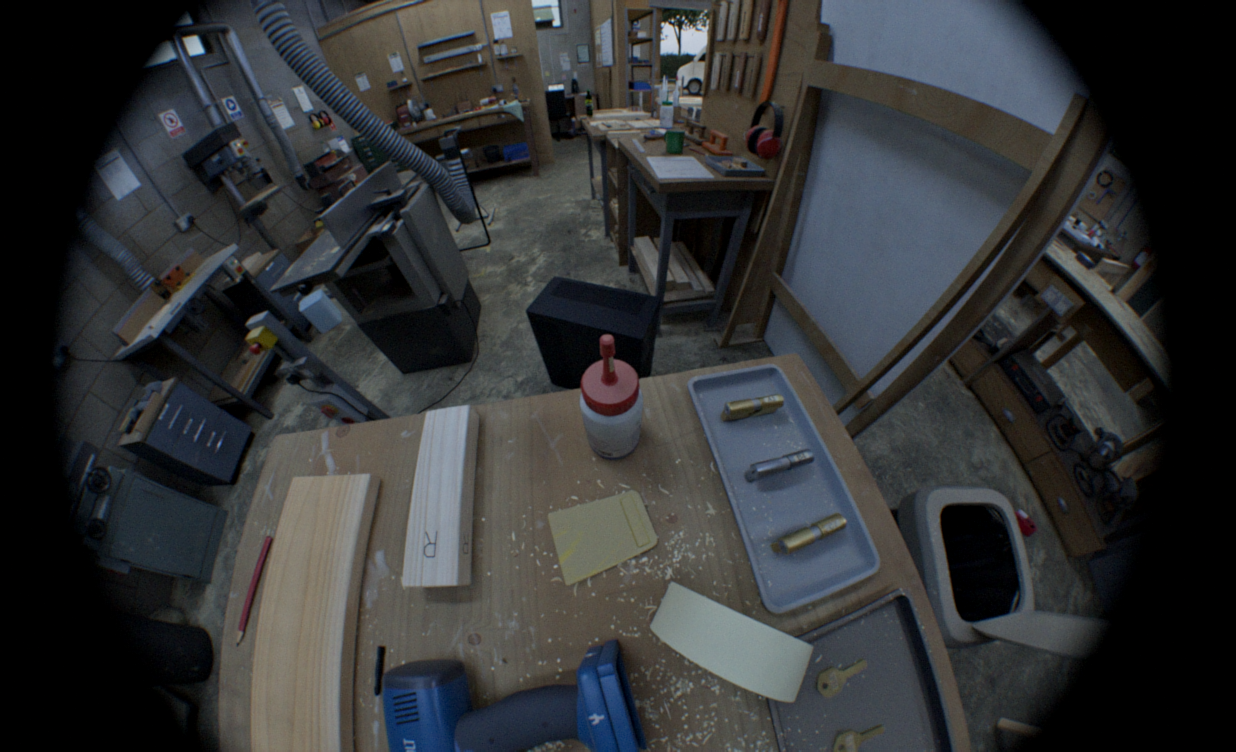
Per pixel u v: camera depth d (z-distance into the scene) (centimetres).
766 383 37.0
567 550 26.7
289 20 41.1
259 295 147.6
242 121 130.1
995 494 47.3
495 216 275.9
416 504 26.8
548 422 35.6
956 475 101.7
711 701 18.4
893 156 50.5
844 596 22.1
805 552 24.8
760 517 27.3
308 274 71.0
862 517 26.2
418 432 35.3
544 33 383.7
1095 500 56.7
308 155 213.3
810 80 56.7
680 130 109.0
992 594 39.8
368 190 90.5
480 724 14.9
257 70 126.1
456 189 124.4
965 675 54.1
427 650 21.1
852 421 91.2
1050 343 146.2
